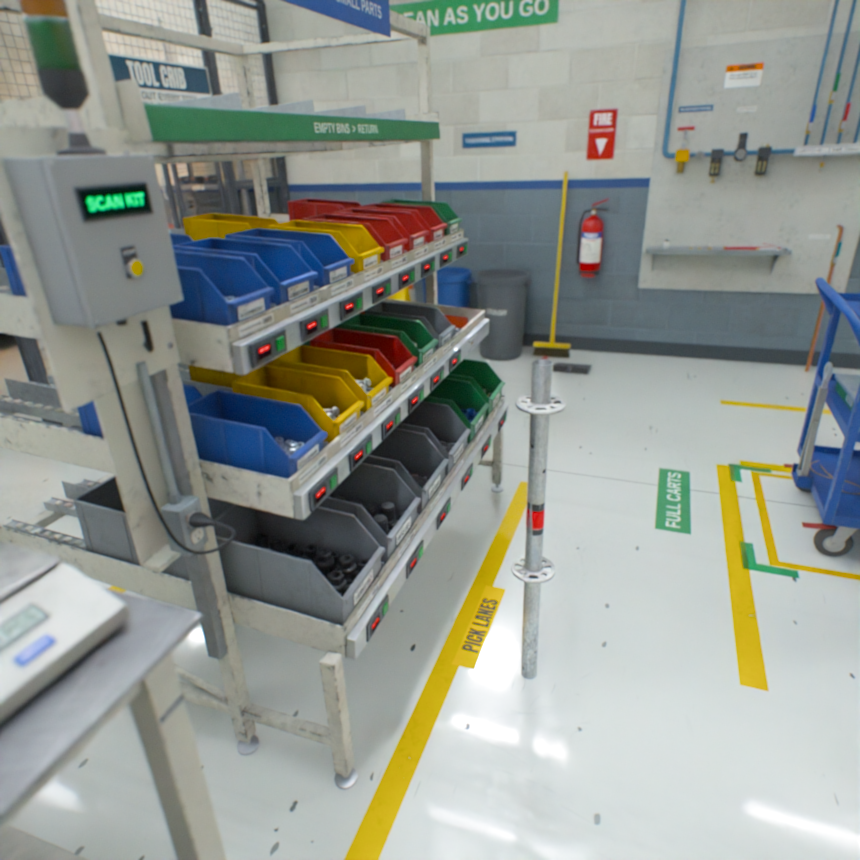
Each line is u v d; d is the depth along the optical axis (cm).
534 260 463.6
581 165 426.7
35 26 85.3
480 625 208.7
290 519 163.7
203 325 119.0
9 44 546.6
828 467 263.7
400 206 227.7
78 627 78.4
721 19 370.0
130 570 159.8
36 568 82.1
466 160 451.6
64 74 88.0
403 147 463.6
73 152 91.4
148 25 203.7
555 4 395.0
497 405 258.1
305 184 502.8
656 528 257.3
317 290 147.5
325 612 142.8
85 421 145.1
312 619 142.9
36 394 172.7
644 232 428.1
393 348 188.6
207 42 228.6
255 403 143.3
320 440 137.4
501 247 468.2
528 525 165.2
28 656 73.3
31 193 88.3
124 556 160.6
